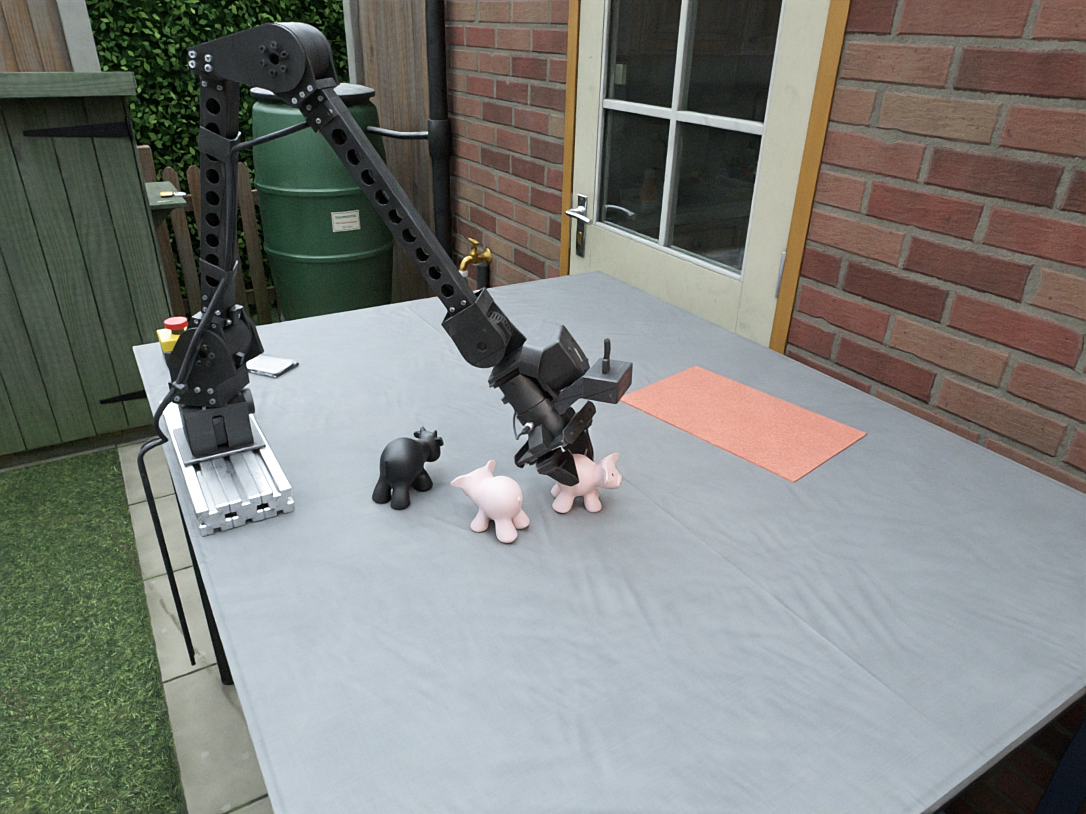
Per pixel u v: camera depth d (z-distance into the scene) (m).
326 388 1.354
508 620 0.841
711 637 0.825
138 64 3.533
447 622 0.836
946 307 1.296
